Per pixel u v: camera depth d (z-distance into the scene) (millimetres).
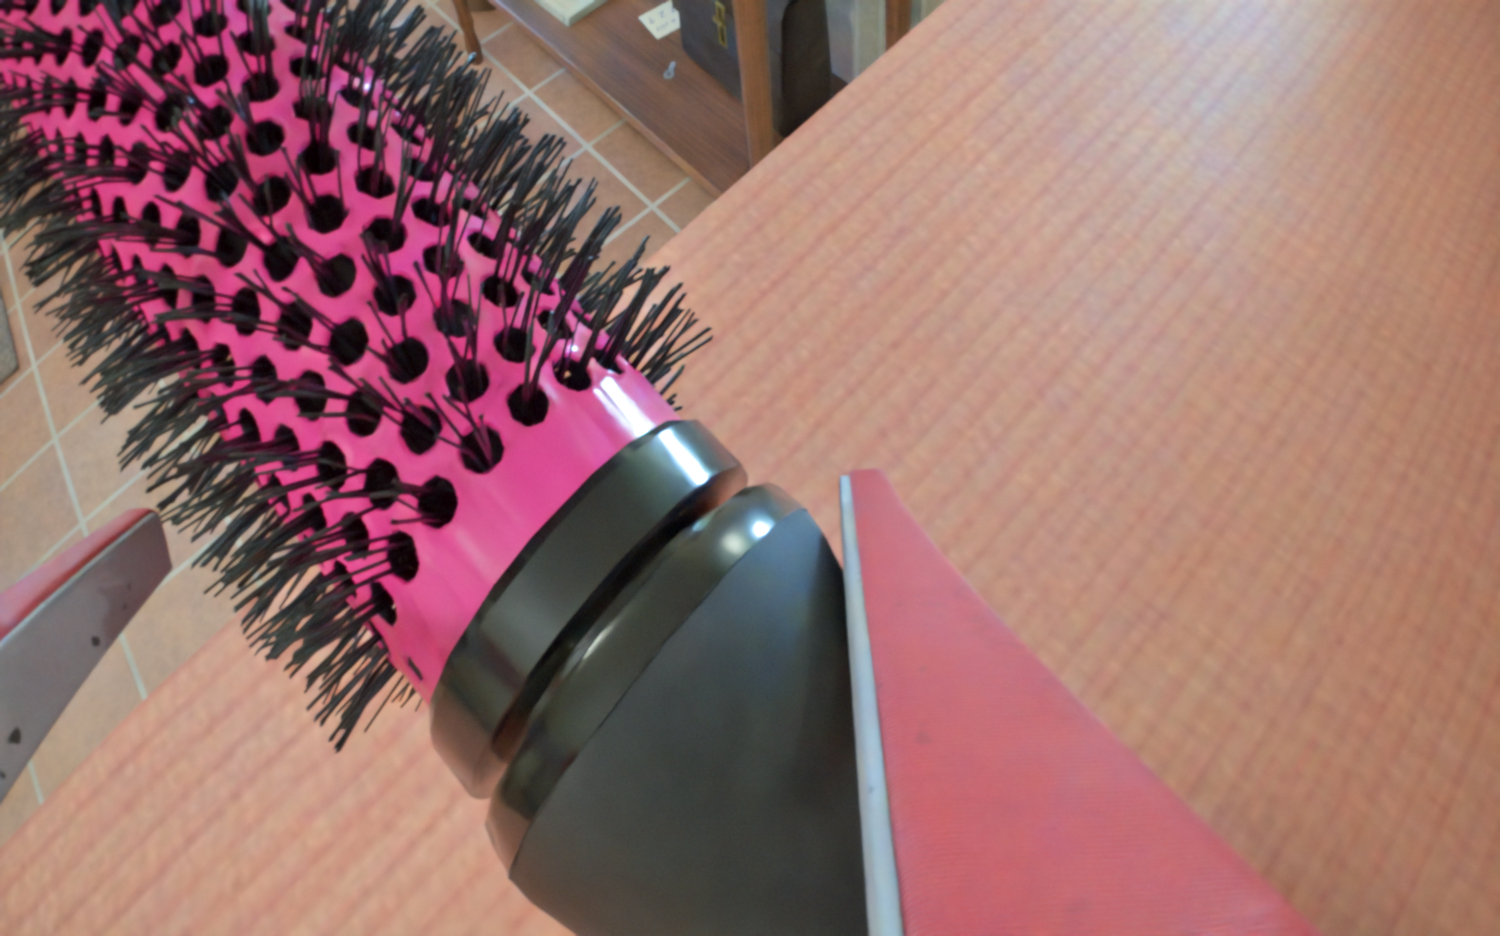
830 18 1547
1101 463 234
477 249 105
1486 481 219
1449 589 207
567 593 89
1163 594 215
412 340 98
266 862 206
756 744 87
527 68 1937
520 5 1685
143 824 213
